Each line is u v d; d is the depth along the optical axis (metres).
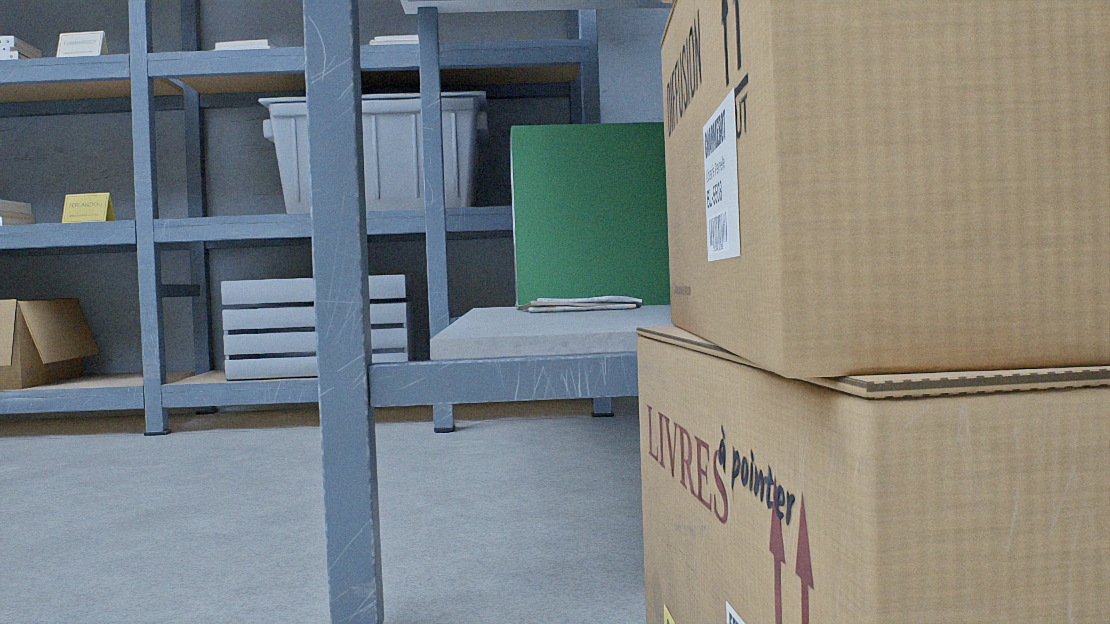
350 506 0.752
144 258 1.978
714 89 0.439
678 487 0.582
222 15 2.348
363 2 2.365
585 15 2.014
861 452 0.301
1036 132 0.308
